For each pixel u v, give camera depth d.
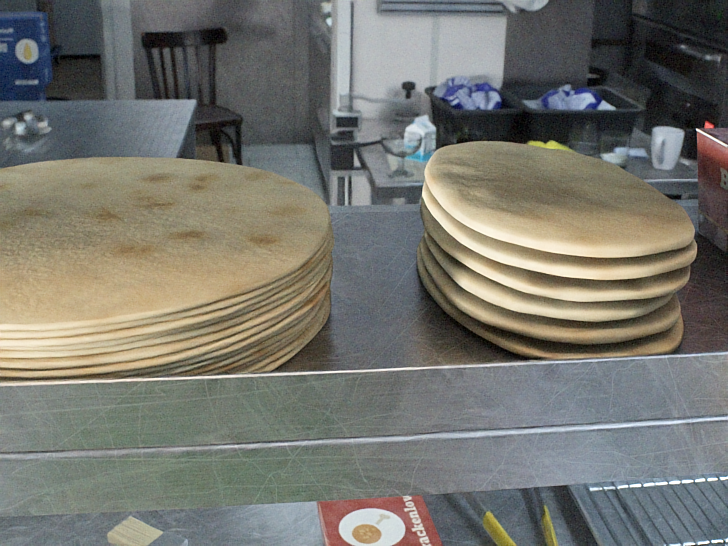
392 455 0.383
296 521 1.021
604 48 3.955
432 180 0.500
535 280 0.430
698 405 0.395
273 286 0.414
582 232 0.424
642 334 0.436
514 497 1.071
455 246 0.471
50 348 0.368
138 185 0.534
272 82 5.951
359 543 0.883
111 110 3.254
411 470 0.387
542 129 2.742
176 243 0.448
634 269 0.419
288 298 0.427
